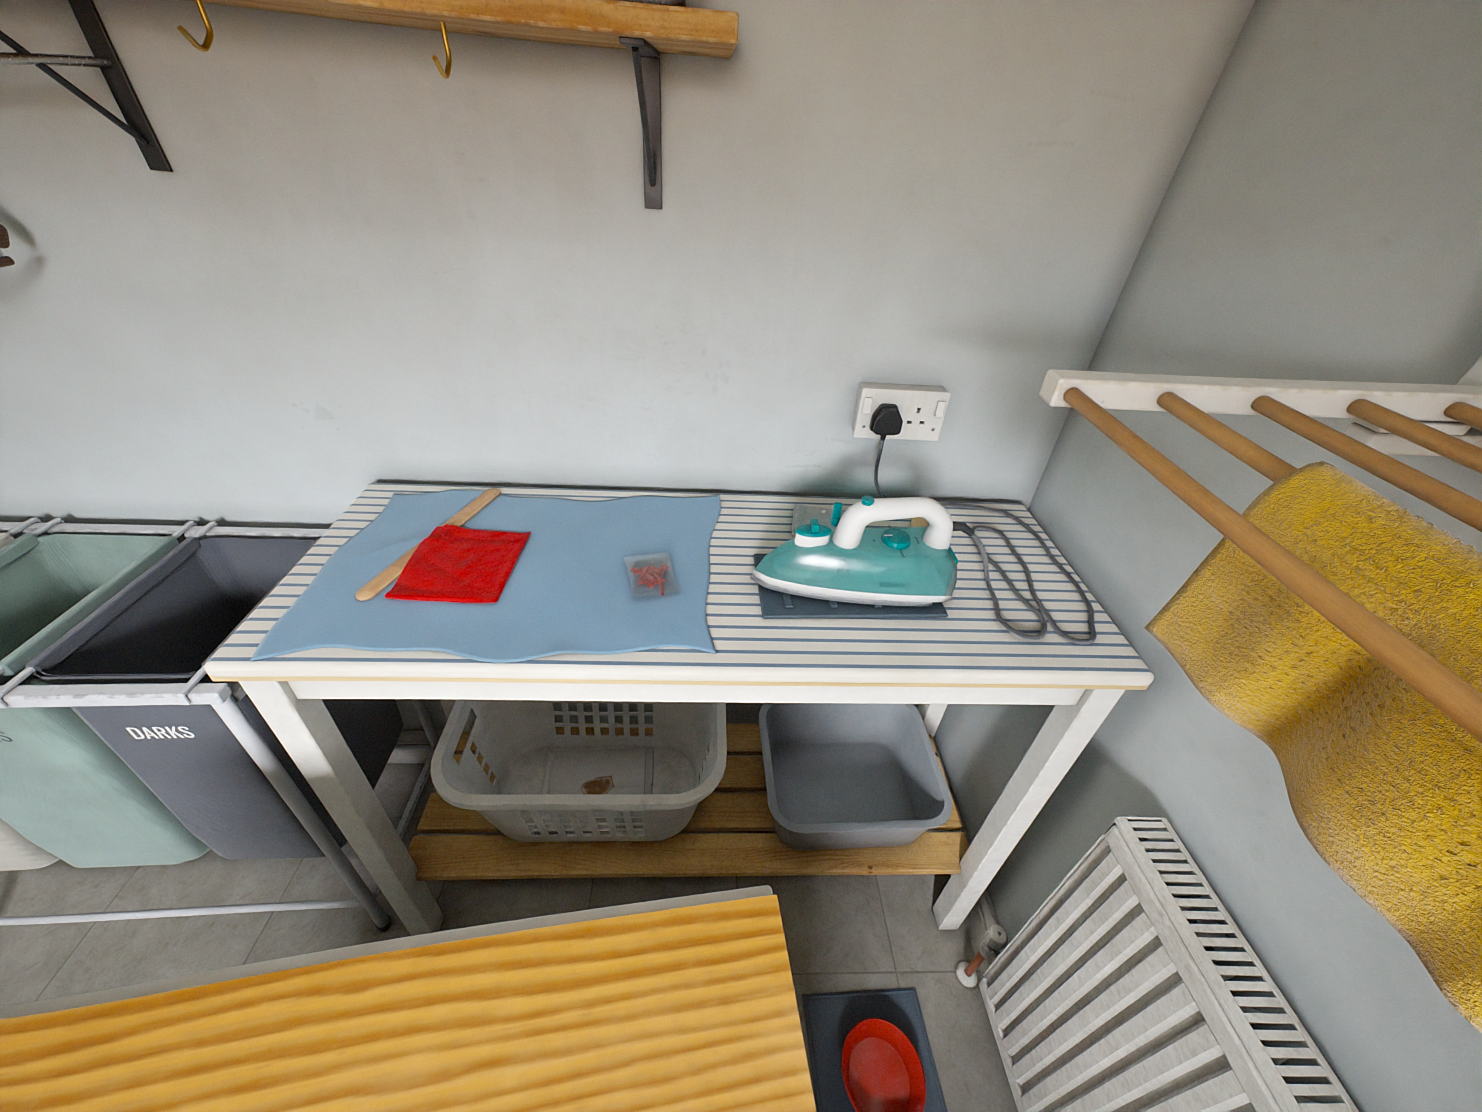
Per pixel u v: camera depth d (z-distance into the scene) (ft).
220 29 2.257
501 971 1.811
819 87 2.409
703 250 2.764
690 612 2.658
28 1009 1.759
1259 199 2.250
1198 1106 2.103
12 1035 1.660
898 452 3.461
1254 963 2.108
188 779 3.061
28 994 3.749
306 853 3.590
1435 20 1.753
